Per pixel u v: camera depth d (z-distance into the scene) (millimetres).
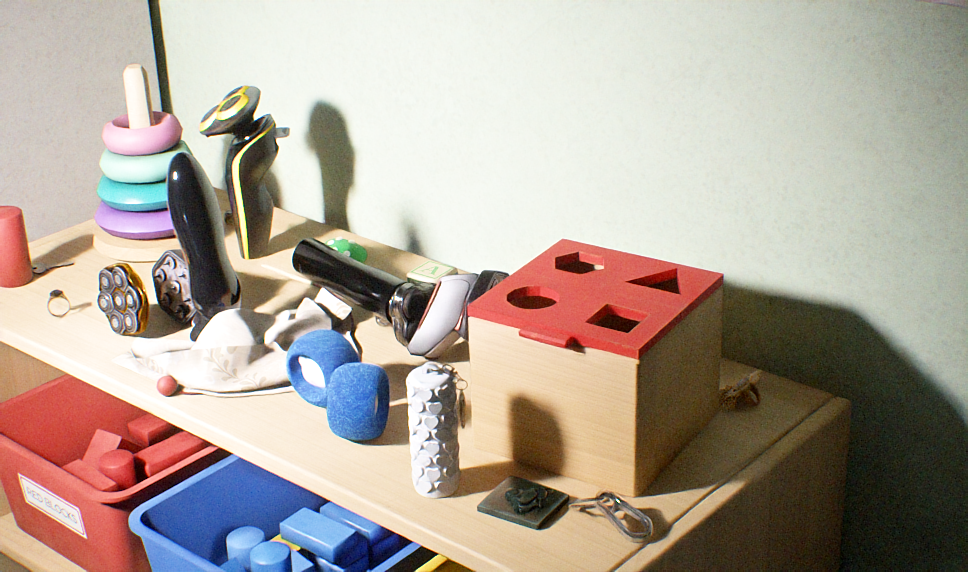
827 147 1157
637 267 1150
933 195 1113
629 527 1049
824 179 1168
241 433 1179
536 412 1100
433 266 1364
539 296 1176
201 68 1629
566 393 1078
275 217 1570
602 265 1173
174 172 1275
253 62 1569
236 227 1461
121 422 1636
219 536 1422
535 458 1118
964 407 1157
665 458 1109
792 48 1147
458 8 1356
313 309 1325
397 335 1288
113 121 1477
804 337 1231
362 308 1371
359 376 1139
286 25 1516
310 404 1217
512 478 1099
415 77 1421
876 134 1126
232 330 1267
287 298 1395
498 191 1401
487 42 1347
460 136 1409
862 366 1204
